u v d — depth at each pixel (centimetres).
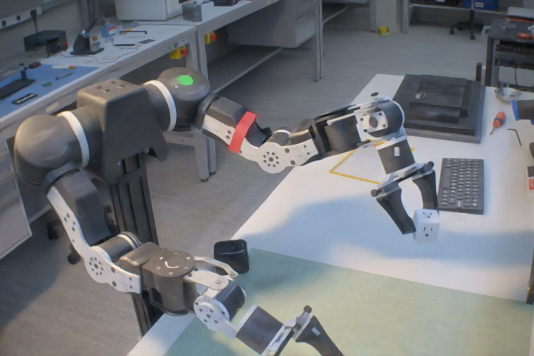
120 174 103.4
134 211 108.3
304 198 144.7
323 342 81.0
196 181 333.4
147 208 110.5
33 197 265.1
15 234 201.7
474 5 606.8
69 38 295.2
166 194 321.3
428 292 108.9
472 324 99.5
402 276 114.2
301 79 489.4
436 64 515.4
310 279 115.2
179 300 82.5
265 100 447.5
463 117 177.2
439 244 123.3
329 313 105.6
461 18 656.1
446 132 172.5
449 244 123.0
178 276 80.0
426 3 627.5
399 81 221.8
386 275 114.9
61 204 89.0
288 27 421.2
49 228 277.5
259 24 429.9
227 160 356.0
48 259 267.7
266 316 78.6
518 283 108.7
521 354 91.1
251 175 336.6
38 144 88.8
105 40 276.5
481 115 183.9
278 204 142.7
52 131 91.1
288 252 124.3
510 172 150.7
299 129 103.9
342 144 100.3
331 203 141.8
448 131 172.1
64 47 267.7
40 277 254.5
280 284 114.3
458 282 111.0
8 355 207.1
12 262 265.7
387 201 96.1
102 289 246.0
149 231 113.6
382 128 96.0
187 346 99.3
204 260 85.4
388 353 95.1
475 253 119.2
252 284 114.8
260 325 77.3
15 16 259.3
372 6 615.3
